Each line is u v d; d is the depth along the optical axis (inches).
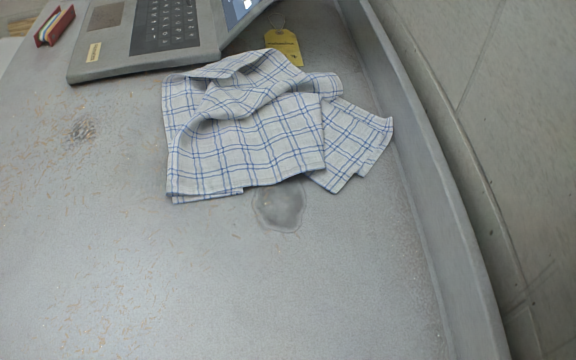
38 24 25.85
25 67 22.51
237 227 16.49
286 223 16.74
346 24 26.40
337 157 18.75
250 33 24.97
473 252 13.11
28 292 13.82
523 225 11.26
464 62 14.34
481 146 13.71
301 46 24.36
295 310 14.48
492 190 13.09
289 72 22.51
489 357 11.14
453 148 15.84
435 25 16.29
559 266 9.38
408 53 19.53
